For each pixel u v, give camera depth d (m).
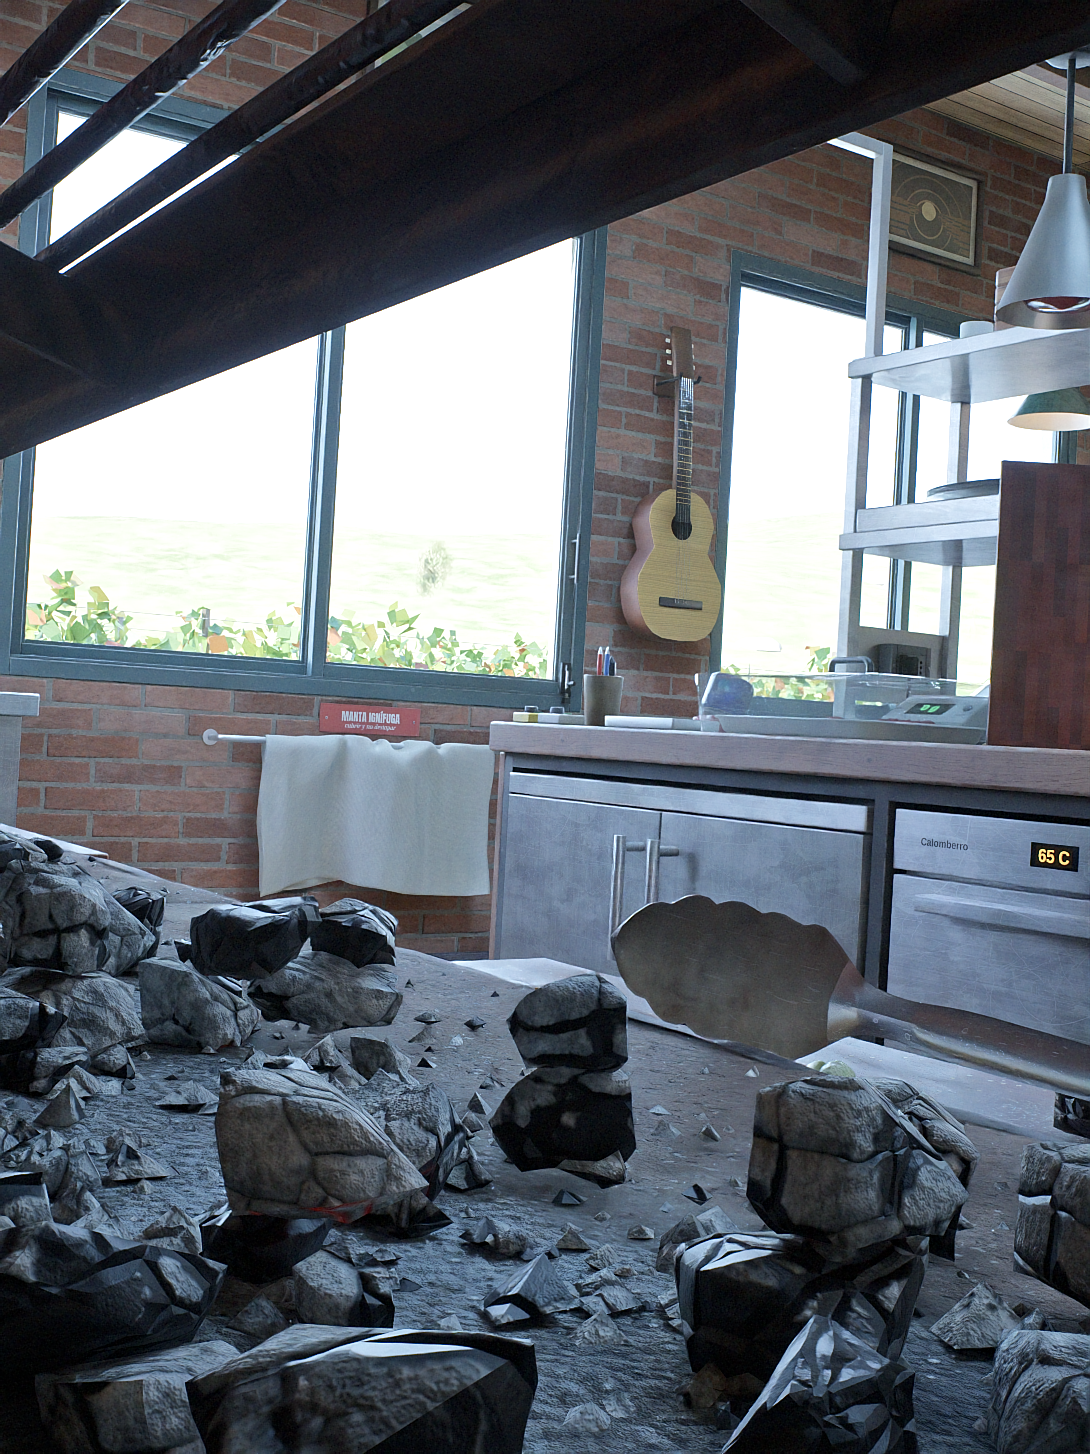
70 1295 0.169
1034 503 2.318
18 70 0.369
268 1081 0.221
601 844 2.996
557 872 3.109
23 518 4.100
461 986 0.533
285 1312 0.209
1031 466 2.318
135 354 0.495
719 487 5.303
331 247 0.389
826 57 0.230
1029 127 5.900
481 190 0.329
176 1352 0.176
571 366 4.988
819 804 2.528
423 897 4.730
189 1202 0.257
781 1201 0.199
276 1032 0.439
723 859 2.710
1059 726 2.316
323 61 0.325
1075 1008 2.135
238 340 0.419
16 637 4.099
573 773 3.374
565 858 3.089
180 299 0.478
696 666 5.273
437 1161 0.260
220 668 4.409
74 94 4.130
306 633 4.554
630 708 5.130
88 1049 0.358
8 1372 0.177
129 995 0.373
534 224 0.304
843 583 3.001
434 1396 0.104
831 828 2.508
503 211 0.317
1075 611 2.317
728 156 0.257
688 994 0.454
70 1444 0.167
